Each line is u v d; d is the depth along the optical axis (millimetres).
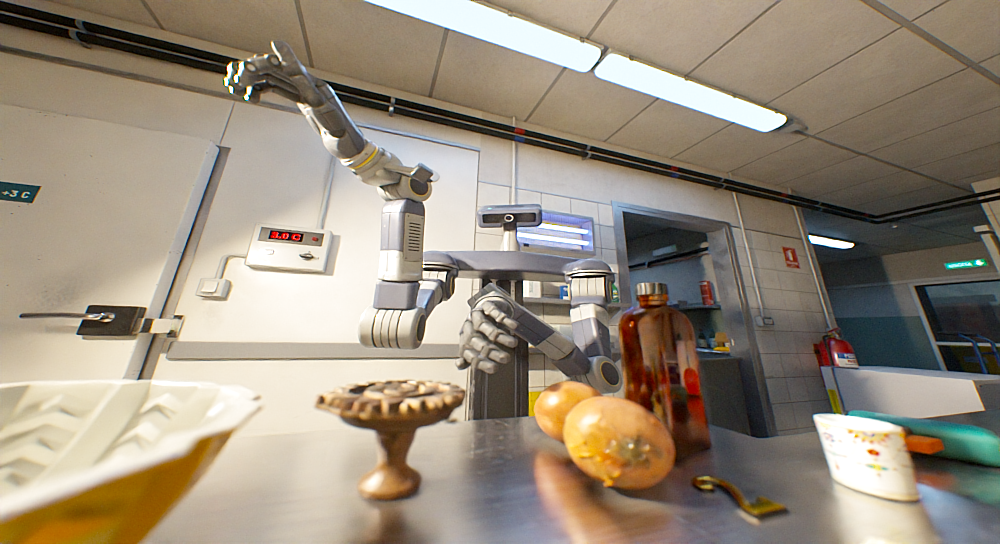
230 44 1472
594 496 209
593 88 1686
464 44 1444
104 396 209
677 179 2299
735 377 1890
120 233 1085
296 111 1496
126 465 89
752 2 1234
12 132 1067
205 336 1154
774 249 2441
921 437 334
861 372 1459
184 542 156
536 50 1383
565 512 189
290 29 1391
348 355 1269
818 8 1251
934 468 306
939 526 184
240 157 1367
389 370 1322
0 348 918
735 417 1796
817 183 2663
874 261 4952
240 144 1383
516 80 1644
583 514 188
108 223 1082
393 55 1511
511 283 973
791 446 358
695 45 1423
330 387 1236
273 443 290
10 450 182
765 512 188
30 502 71
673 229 3766
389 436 212
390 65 1569
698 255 3376
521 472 242
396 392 224
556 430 289
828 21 1301
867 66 1512
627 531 173
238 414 143
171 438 111
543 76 1615
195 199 1218
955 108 1770
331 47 1476
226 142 1366
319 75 1595
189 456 119
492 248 1635
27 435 186
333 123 373
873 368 1568
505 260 829
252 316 1218
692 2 1239
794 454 292
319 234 1323
